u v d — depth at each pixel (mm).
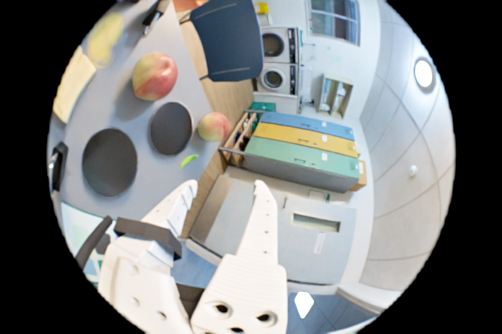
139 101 150
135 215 167
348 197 1400
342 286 627
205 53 420
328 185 1412
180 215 60
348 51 1264
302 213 1328
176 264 1083
